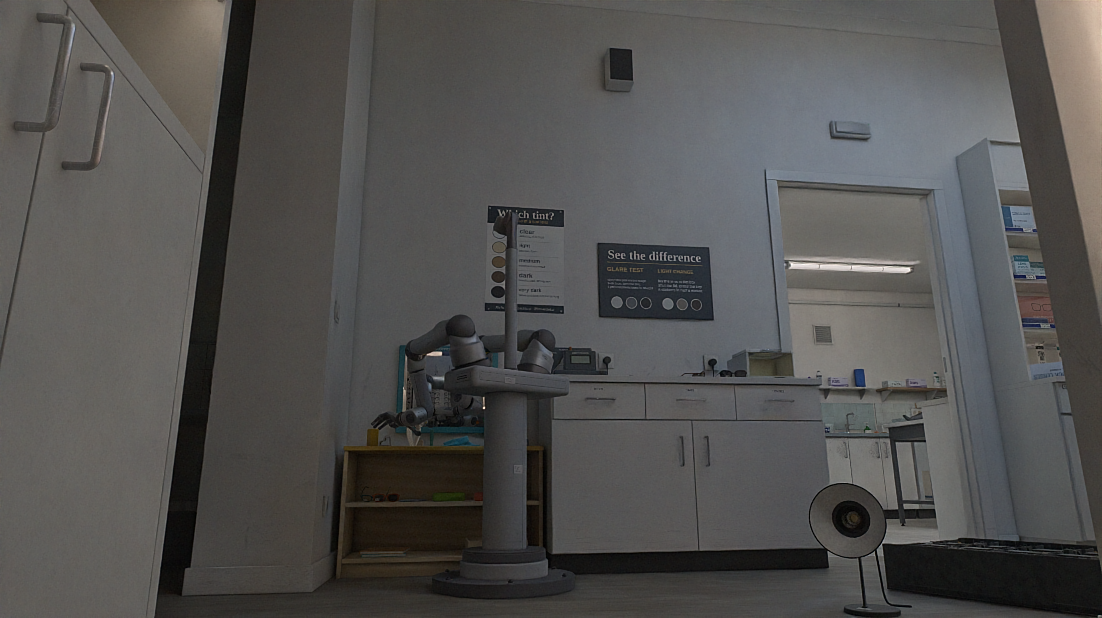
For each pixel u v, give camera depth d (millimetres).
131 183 954
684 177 3997
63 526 811
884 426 6398
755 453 3171
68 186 801
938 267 4144
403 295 3586
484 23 4052
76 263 823
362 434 3387
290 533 2591
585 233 3820
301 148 2967
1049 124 1667
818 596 2365
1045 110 1679
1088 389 1544
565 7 4161
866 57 4400
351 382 3440
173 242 1101
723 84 4192
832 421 8119
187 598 2425
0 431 693
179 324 1135
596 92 4049
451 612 2118
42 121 748
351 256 3344
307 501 2627
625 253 3814
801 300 8425
